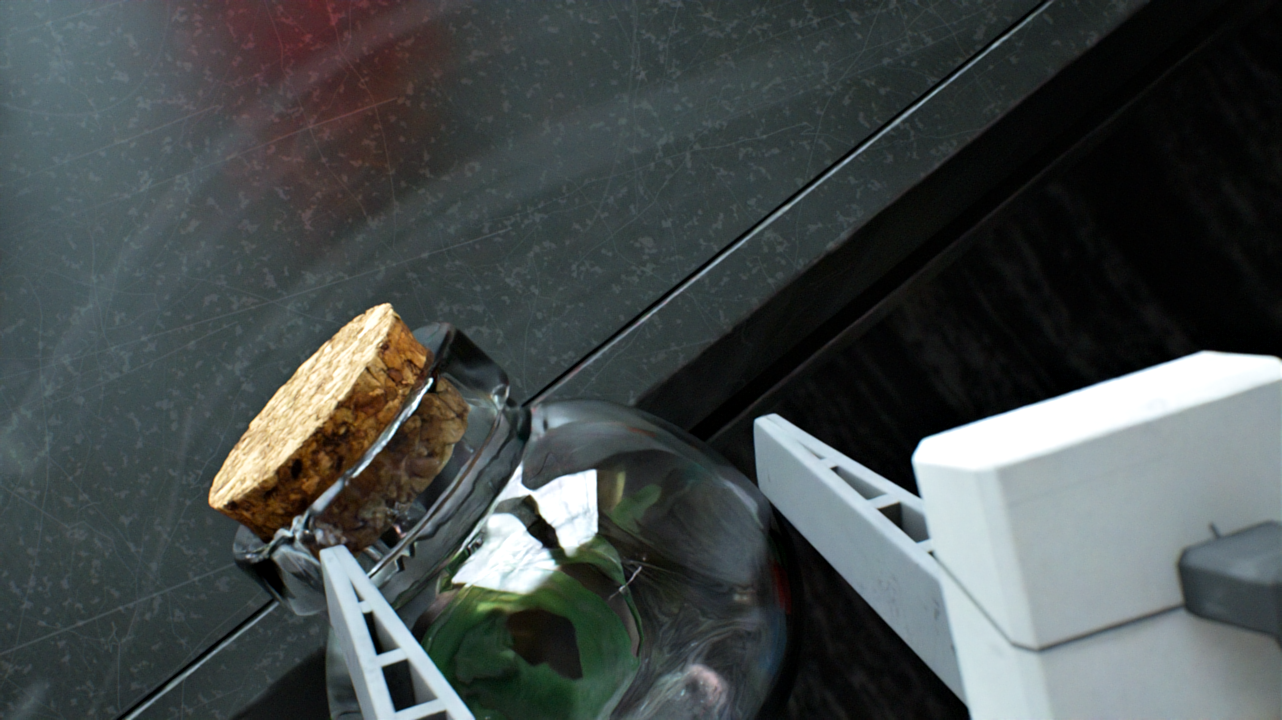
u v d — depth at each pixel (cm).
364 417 43.8
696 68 63.7
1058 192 155.6
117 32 62.7
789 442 45.2
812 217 62.6
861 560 43.4
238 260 60.9
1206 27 111.7
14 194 61.0
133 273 60.6
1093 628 26.6
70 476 58.8
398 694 40.7
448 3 63.7
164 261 60.8
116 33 62.7
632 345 61.0
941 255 107.0
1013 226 154.6
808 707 143.3
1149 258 154.6
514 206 62.0
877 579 43.0
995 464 26.2
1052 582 26.4
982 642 27.1
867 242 64.2
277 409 46.6
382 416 43.9
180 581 58.1
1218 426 27.0
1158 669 26.9
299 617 58.1
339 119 62.4
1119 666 26.7
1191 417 26.9
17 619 57.5
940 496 27.1
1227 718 27.2
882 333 151.4
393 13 63.5
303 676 58.2
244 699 57.3
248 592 58.2
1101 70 67.9
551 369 60.7
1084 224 155.0
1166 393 27.0
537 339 60.9
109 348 59.9
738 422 104.0
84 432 59.1
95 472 58.8
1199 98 158.7
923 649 42.1
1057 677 26.5
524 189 62.2
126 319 60.2
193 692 57.3
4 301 60.1
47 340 59.8
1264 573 25.4
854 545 43.5
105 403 59.4
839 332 105.3
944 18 64.8
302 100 62.5
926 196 64.9
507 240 61.7
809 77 63.9
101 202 61.1
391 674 40.5
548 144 62.7
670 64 63.7
